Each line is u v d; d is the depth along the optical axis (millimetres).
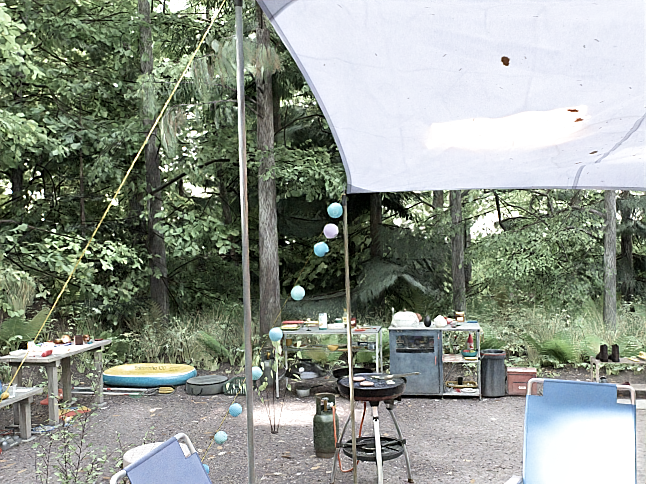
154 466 2218
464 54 1825
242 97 1717
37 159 12331
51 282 10019
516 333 10410
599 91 1962
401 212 12698
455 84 2013
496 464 5035
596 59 1786
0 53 12544
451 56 1855
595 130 2313
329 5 1744
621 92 1962
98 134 10981
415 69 1952
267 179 9103
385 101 2212
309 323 7604
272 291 9530
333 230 3514
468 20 1691
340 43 1916
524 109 2132
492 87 2001
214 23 12479
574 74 1858
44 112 9938
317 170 8996
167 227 9974
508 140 2437
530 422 3244
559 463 3151
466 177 3122
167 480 2251
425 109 2226
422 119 2298
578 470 3109
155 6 15330
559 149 2561
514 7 1568
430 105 2189
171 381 8045
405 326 7270
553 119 2208
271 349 7914
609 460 3043
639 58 1757
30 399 6040
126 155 12390
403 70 1961
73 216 12282
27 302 9143
